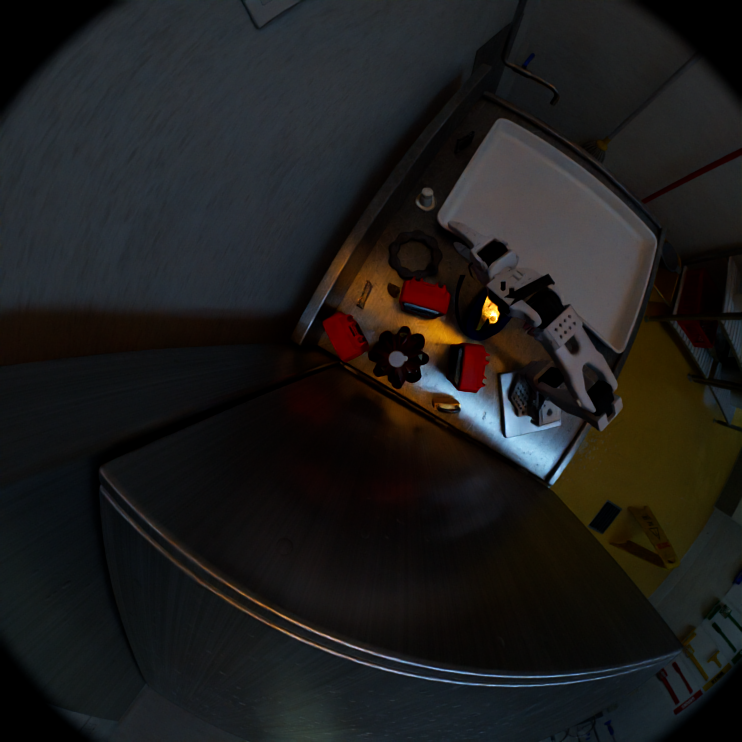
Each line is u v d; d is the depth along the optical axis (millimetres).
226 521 98
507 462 567
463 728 89
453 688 75
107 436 85
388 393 568
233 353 268
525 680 73
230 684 96
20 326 75
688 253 887
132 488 79
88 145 61
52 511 52
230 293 312
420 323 532
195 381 175
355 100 248
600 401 266
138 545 77
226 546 87
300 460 177
